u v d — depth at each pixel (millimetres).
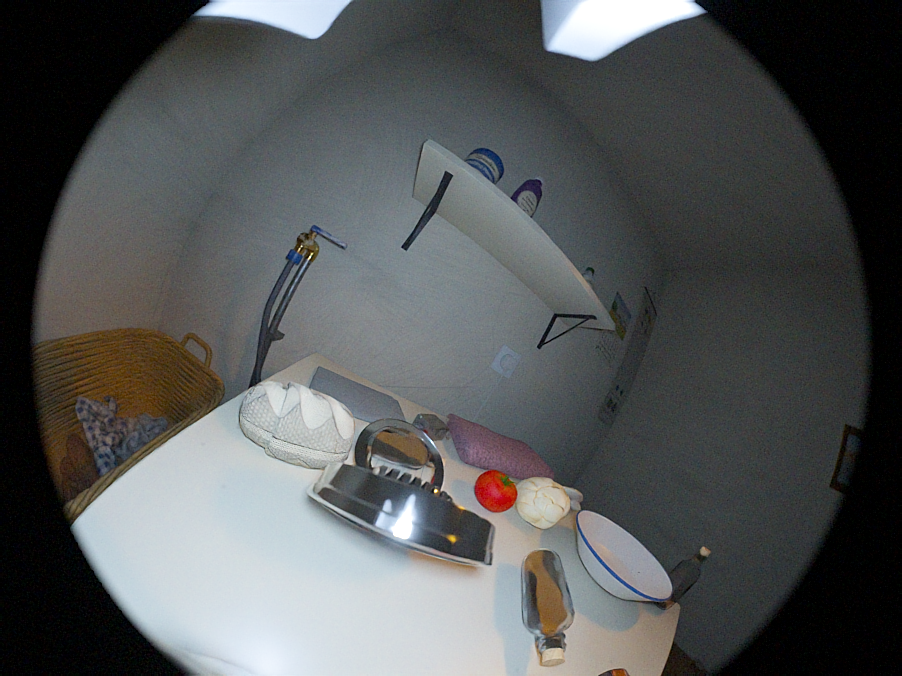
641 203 722
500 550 142
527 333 610
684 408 606
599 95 359
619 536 175
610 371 810
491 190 300
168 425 203
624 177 664
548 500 199
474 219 410
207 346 280
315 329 428
